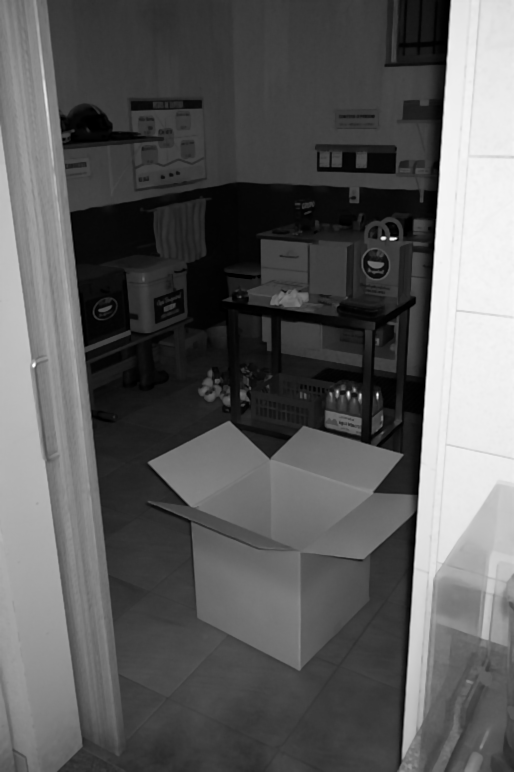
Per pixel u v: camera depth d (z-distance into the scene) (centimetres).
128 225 495.3
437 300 103.3
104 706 209.7
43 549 191.2
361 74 516.4
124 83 469.8
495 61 90.1
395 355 502.0
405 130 512.5
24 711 200.0
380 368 516.6
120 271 429.3
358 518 243.9
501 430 104.3
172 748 217.9
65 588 201.8
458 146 95.4
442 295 102.7
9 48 152.6
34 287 171.0
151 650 257.1
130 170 488.0
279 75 548.2
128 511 344.9
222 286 602.8
